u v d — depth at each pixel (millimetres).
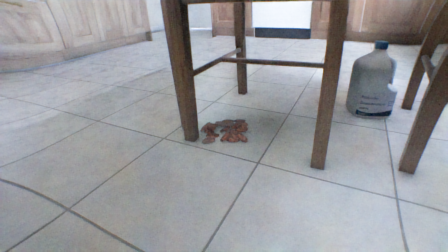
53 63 1833
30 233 469
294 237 441
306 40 2346
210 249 426
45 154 714
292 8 2253
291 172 604
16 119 948
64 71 1641
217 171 618
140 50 2187
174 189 565
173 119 896
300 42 2255
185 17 603
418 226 448
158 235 455
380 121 826
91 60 1917
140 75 1444
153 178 603
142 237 451
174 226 472
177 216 494
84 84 1337
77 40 1906
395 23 1942
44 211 514
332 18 460
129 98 1107
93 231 463
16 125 899
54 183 594
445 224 456
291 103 990
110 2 2105
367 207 494
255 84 1222
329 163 631
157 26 3429
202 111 951
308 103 984
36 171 641
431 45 775
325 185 559
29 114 990
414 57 1649
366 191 535
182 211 506
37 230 473
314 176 588
